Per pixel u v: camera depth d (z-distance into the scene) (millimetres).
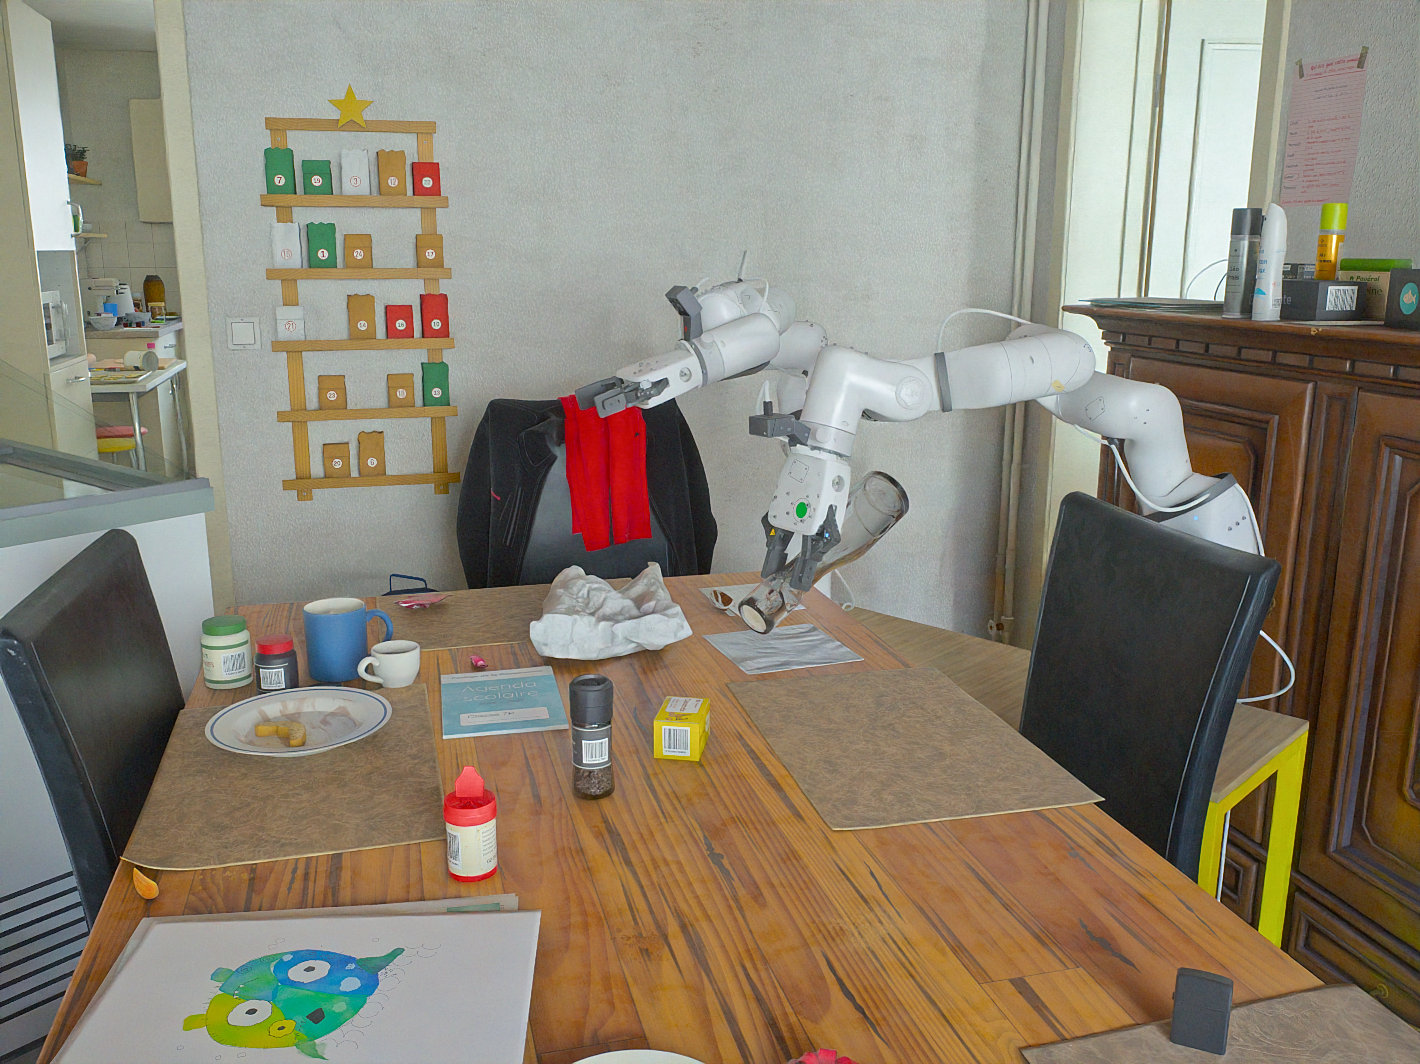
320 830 1189
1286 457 2071
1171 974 958
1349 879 1983
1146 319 2329
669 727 1352
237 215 3133
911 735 1427
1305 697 2082
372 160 3188
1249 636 1387
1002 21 3546
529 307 3378
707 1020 900
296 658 1555
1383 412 1862
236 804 1244
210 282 3152
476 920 1002
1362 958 1962
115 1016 872
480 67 3206
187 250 3107
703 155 3409
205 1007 883
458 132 3227
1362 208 2446
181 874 1106
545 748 1390
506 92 3236
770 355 1796
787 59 3409
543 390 3439
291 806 1240
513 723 1449
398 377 3272
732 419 3604
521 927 992
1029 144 3603
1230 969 965
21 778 1749
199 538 1912
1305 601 2071
